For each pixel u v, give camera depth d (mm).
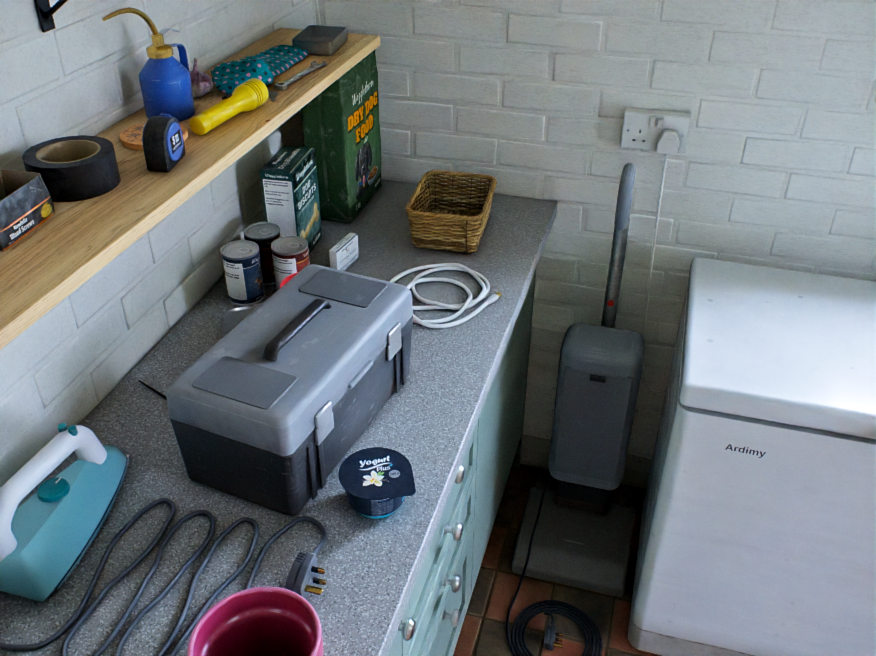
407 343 1436
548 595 2203
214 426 1161
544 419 2491
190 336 1586
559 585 2233
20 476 1070
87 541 1156
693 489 1704
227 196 1743
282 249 1651
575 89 1935
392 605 1082
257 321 1306
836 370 1608
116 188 1141
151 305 1535
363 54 1710
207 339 1578
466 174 1978
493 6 1887
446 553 1588
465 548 1805
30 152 1120
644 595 1917
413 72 2024
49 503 1124
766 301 1813
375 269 1799
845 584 1727
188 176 1175
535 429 2525
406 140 2125
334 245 1888
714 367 1614
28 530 1085
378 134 2058
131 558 1144
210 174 1205
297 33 1798
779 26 1746
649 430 2408
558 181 2070
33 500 1129
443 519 1503
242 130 1323
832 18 1711
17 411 1240
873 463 1552
